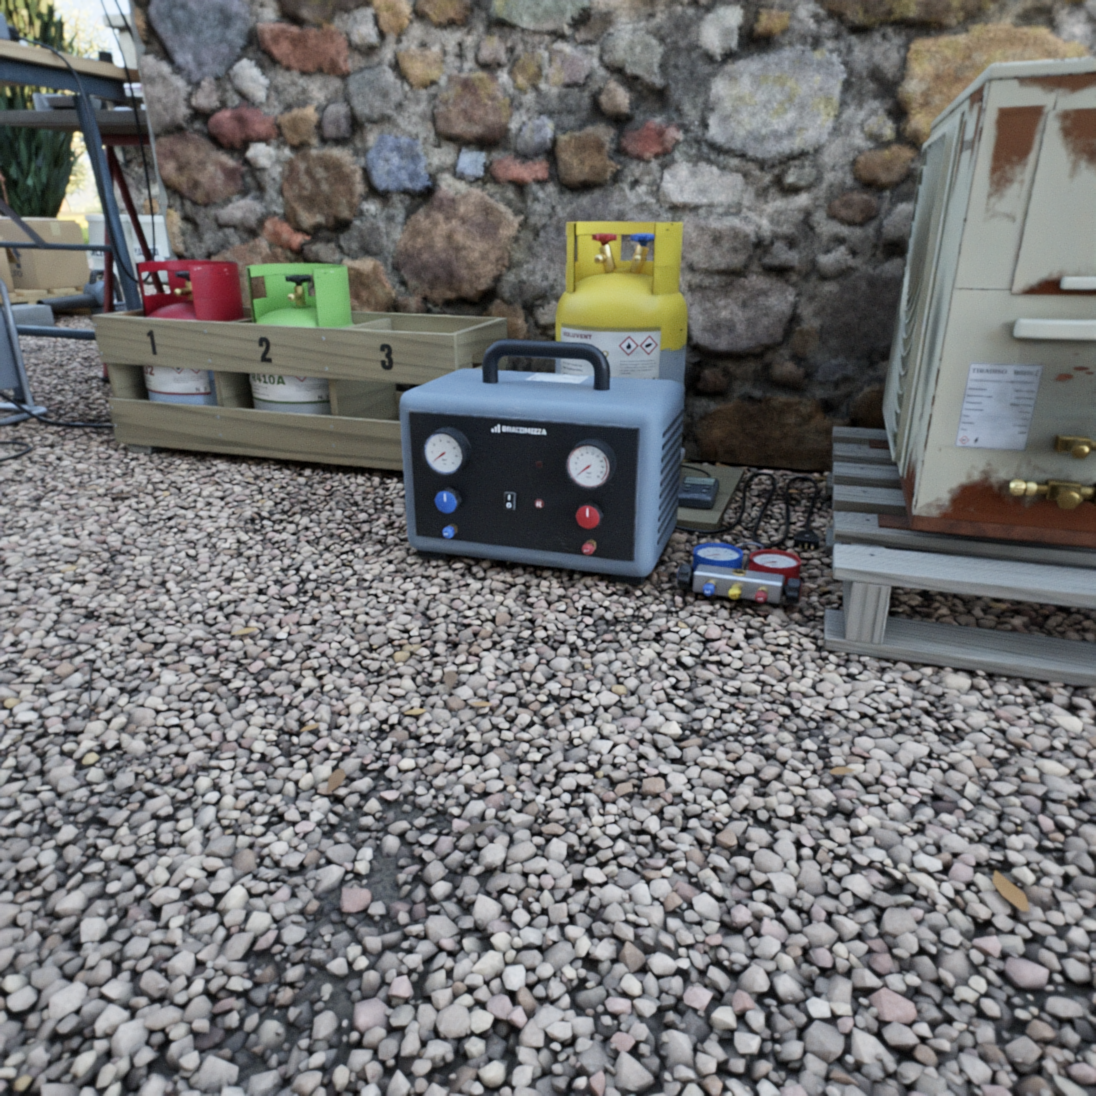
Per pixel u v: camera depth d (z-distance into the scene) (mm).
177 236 2125
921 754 890
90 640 1126
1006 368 988
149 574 1327
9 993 634
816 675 1038
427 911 700
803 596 1274
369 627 1150
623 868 733
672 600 1244
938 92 1552
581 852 754
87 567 1344
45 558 1374
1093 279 924
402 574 1326
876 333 1724
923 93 1557
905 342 1300
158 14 1947
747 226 1721
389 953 654
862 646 1075
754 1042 579
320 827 789
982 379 999
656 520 1241
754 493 1710
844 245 1692
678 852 748
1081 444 950
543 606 1214
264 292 2102
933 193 1166
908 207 1622
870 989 626
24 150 10607
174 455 1967
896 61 1563
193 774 863
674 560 1382
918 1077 566
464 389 1291
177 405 1886
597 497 1228
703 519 1508
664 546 1350
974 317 981
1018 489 1008
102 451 1997
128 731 929
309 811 806
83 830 794
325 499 1681
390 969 643
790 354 1789
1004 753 887
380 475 1829
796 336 1772
